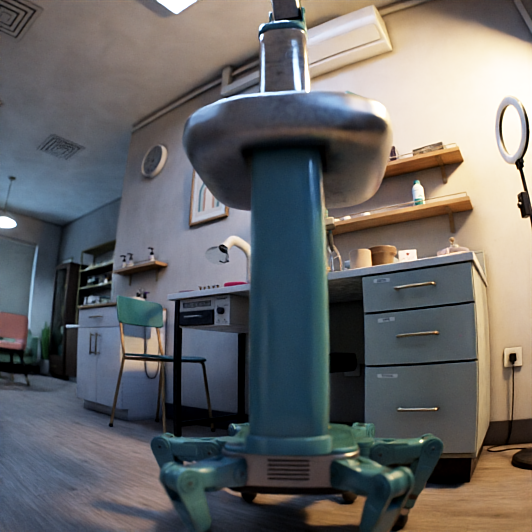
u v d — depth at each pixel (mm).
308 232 765
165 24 2401
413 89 1982
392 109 2044
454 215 1745
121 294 3206
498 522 679
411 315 1213
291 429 679
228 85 2841
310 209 777
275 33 922
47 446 1410
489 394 1438
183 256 2814
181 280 2777
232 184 985
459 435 1029
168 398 2640
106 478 1132
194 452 867
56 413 2267
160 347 2477
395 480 560
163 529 786
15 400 2504
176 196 3006
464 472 1030
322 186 808
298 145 793
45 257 6281
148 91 3184
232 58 2820
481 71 1741
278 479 699
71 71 2776
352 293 1710
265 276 757
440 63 1898
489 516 726
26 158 4138
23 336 3723
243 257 2476
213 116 795
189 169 2981
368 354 1274
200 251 2718
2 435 1421
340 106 749
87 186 5072
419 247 1828
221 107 790
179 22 2394
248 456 719
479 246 1646
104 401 2457
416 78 1980
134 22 2343
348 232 2079
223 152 829
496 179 1637
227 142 797
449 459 1073
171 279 2845
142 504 941
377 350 1258
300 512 939
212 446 865
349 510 930
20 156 4071
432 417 1096
